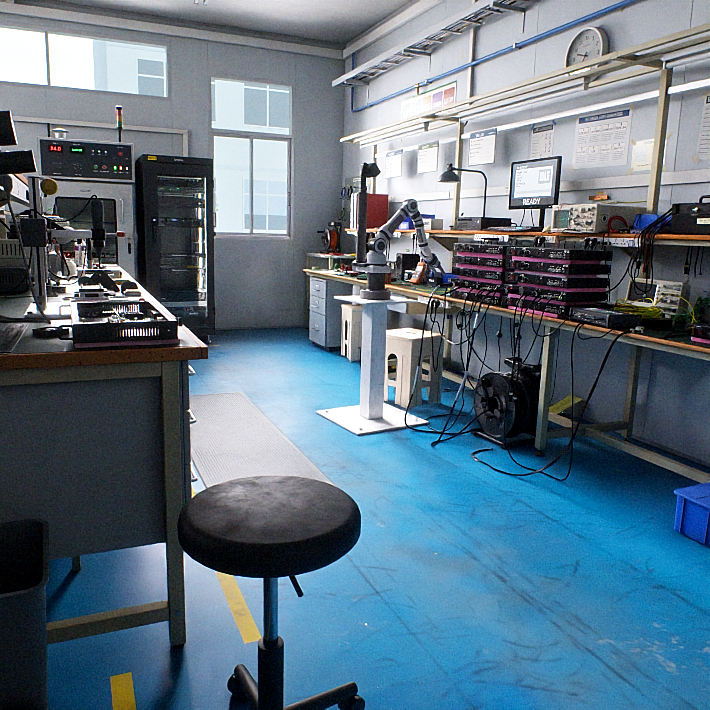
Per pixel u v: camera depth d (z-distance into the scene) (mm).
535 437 3408
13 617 1109
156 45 6009
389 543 2196
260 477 1283
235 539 1023
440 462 2994
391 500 2552
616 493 2682
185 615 1752
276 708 1213
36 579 1386
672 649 1660
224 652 1603
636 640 1695
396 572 2009
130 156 5372
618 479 2840
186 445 1568
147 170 5422
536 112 4019
